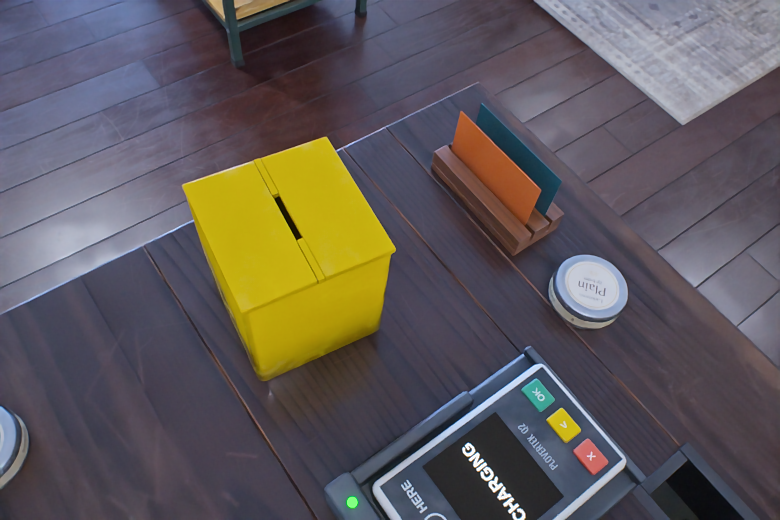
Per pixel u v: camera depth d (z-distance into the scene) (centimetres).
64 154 161.7
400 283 45.6
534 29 203.2
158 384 40.3
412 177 50.7
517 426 37.1
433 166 50.8
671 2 216.2
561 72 194.0
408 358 42.7
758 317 155.0
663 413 42.3
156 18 190.4
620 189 172.1
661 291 47.2
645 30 207.2
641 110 188.5
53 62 177.6
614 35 204.5
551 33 203.0
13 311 41.9
